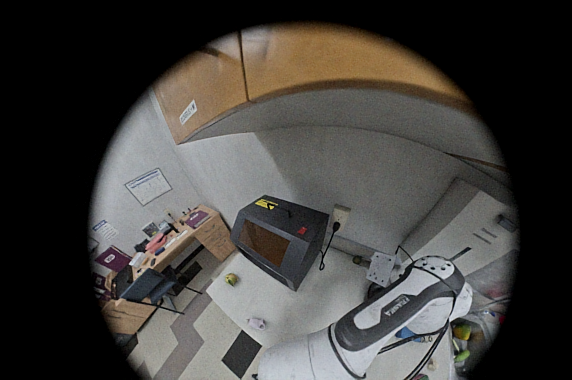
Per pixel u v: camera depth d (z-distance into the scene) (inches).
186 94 2.89
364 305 5.80
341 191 16.31
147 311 28.34
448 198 7.84
